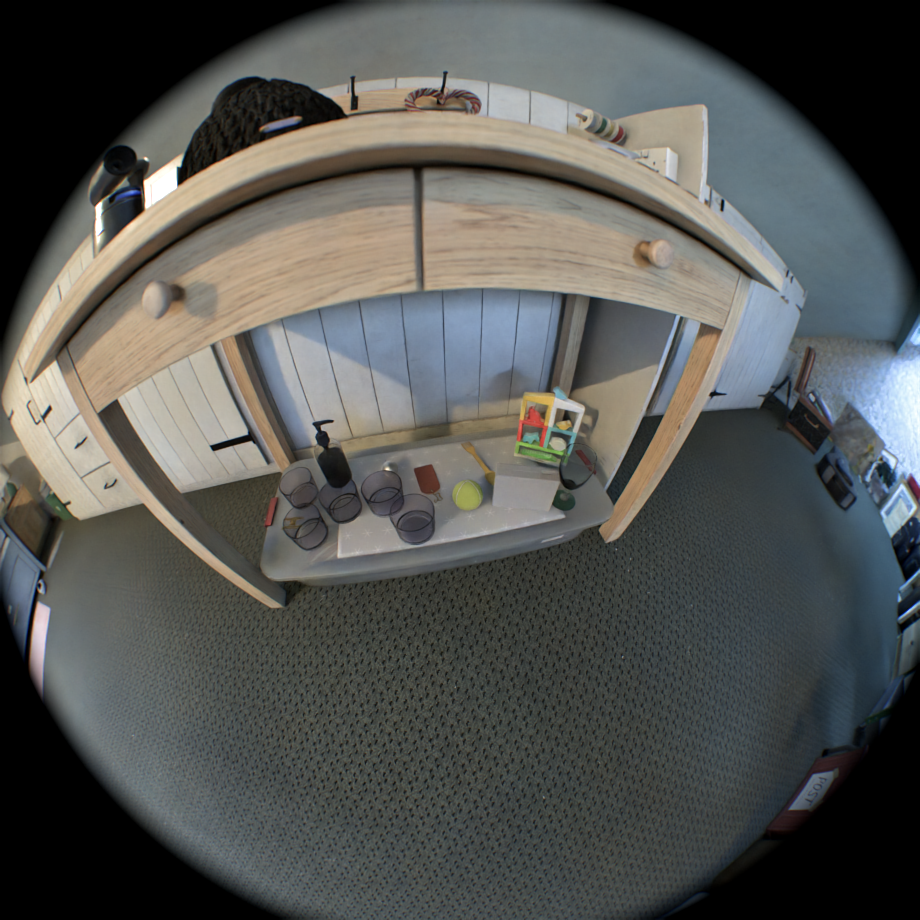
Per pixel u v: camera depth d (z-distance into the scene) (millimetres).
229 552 396
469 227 159
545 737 376
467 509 576
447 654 515
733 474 913
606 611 574
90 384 86
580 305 640
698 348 331
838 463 755
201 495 776
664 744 307
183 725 218
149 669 276
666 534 721
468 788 296
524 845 177
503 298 662
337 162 83
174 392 505
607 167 98
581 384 837
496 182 133
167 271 88
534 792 282
